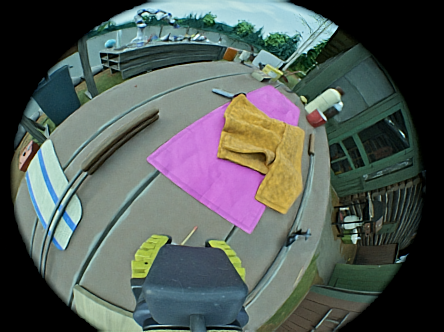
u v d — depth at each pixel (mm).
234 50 1809
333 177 1705
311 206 259
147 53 717
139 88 185
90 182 115
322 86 797
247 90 319
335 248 1497
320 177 320
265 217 199
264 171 207
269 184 201
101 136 136
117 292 73
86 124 125
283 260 186
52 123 415
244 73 391
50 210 61
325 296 644
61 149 94
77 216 89
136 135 161
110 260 94
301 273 192
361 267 738
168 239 104
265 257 176
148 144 164
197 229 155
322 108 423
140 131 165
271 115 301
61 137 94
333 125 1094
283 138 218
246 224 178
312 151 305
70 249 65
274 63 1191
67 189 78
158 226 138
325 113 494
